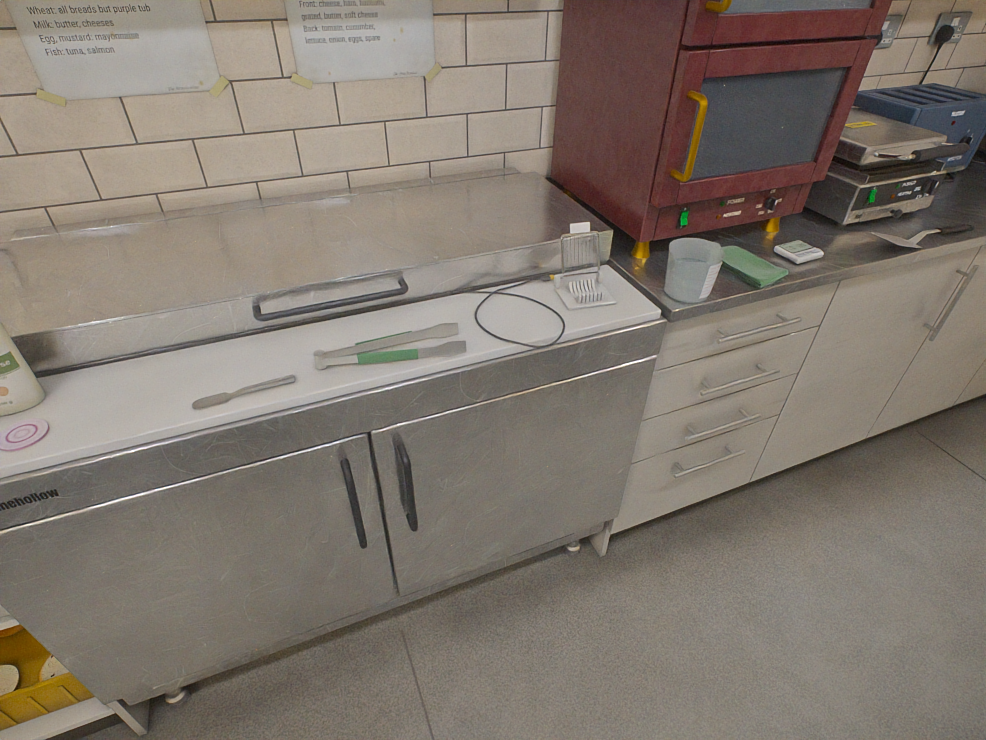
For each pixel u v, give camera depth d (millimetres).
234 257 1062
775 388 1459
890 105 1530
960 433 2115
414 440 1012
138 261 1043
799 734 1315
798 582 1621
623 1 1063
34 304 922
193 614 1052
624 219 1222
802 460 1791
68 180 1122
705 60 968
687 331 1178
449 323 982
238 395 864
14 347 799
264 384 877
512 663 1430
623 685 1393
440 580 1319
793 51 1028
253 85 1151
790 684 1402
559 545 1546
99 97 1064
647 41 1028
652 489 1517
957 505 1849
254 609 1114
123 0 998
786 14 977
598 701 1364
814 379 1513
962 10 1774
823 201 1403
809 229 1383
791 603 1570
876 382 1672
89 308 916
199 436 830
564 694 1375
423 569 1265
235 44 1100
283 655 1435
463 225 1191
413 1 1173
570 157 1372
